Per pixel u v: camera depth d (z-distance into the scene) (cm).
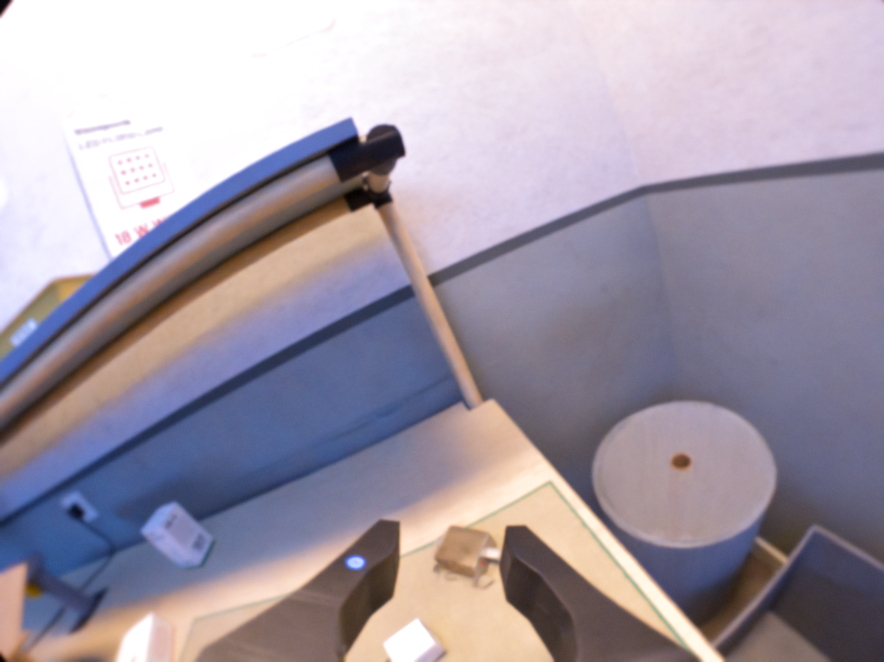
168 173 26.3
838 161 23.1
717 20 26.9
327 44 40.4
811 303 35.0
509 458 42.0
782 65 23.3
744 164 36.9
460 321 59.1
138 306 33.1
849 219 24.8
